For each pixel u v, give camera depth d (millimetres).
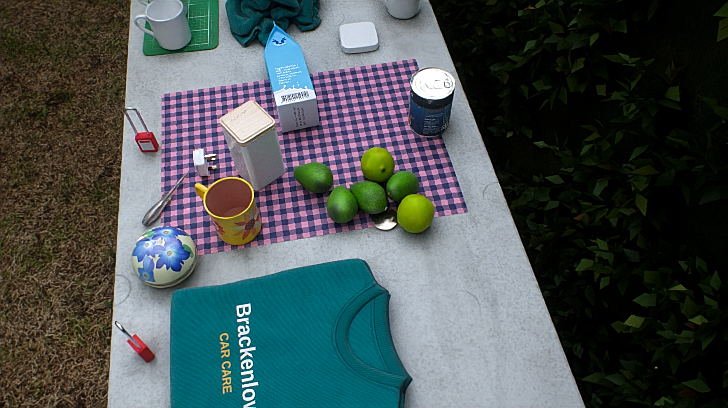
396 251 1061
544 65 1359
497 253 1055
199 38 1382
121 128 2217
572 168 1234
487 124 2042
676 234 1069
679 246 1065
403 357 952
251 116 1044
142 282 1035
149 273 980
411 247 1065
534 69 1373
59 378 1695
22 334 1771
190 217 1108
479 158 1174
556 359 946
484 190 1131
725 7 658
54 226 1980
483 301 1004
